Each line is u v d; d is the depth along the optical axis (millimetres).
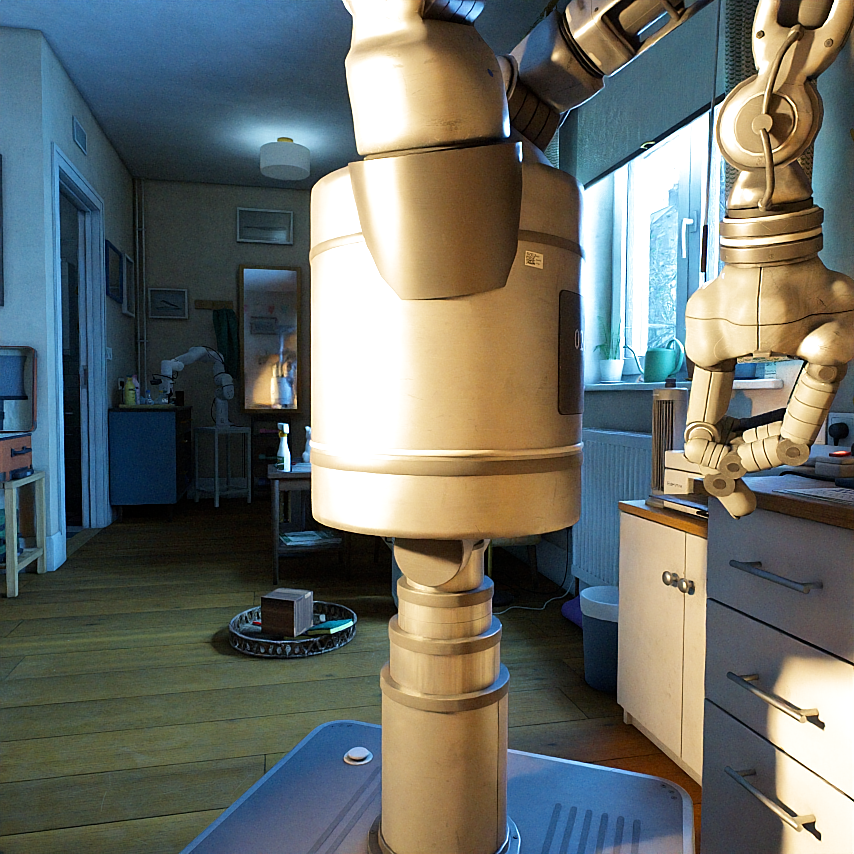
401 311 729
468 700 834
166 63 3624
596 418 2847
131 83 3860
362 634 2522
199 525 4593
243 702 1963
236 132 4577
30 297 3339
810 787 952
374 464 746
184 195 5650
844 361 583
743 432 705
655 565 1660
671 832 942
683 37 2209
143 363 5637
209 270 5720
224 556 3722
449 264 700
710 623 1166
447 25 668
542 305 752
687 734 1537
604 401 2779
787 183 569
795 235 580
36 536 3336
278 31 3300
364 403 753
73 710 1909
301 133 4590
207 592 3047
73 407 5098
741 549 1088
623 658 1813
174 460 4680
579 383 817
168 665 2227
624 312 2922
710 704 1167
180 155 5024
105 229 4602
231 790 1527
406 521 737
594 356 3020
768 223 580
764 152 552
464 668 845
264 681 2106
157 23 3233
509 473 738
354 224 752
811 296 597
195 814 1439
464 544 837
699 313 648
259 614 2655
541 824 958
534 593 3052
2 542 3036
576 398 809
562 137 3157
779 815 953
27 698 1982
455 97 658
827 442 1670
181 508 5269
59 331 3515
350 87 700
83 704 1946
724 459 666
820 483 1111
